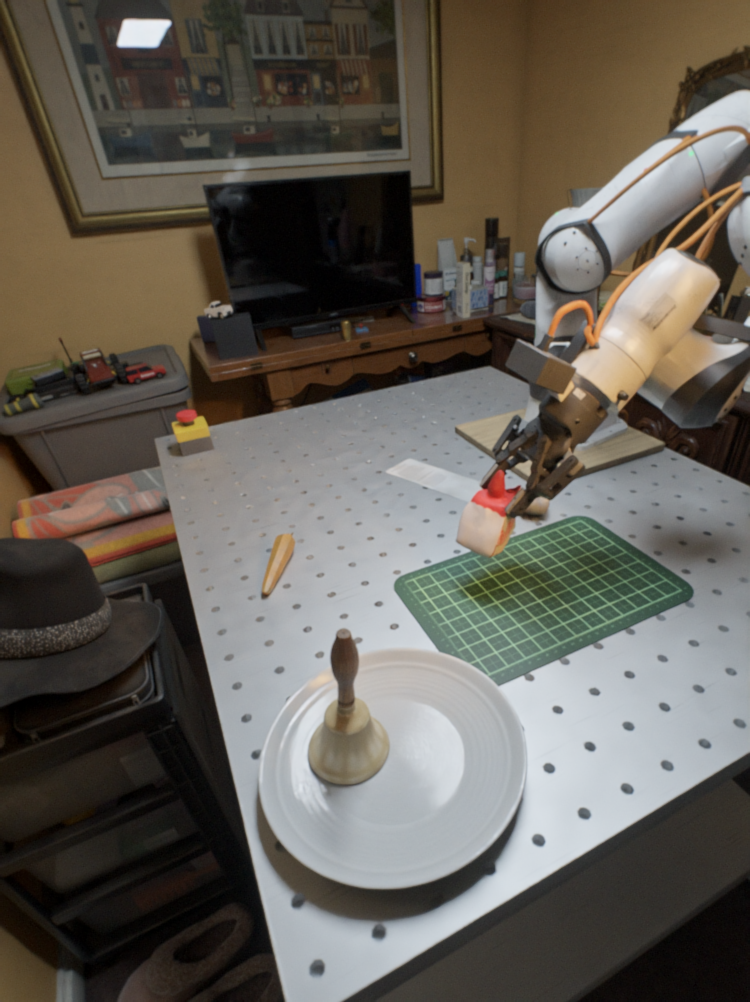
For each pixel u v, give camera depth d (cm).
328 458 111.3
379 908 43.4
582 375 62.3
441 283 222.3
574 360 63.5
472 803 48.8
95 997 105.5
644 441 106.2
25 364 192.4
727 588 72.4
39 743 74.7
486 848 44.0
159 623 88.6
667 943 107.7
